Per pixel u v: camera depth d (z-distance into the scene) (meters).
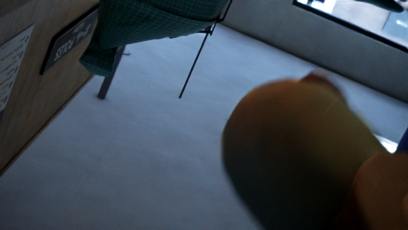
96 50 1.197
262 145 0.097
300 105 0.098
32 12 1.725
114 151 3.611
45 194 3.021
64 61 2.363
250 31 6.707
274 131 0.097
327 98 0.100
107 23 1.177
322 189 0.092
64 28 2.149
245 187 0.099
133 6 1.168
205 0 1.180
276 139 0.096
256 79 5.587
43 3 1.789
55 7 1.928
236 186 0.101
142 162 3.617
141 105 4.272
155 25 1.177
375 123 5.714
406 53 6.575
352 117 0.099
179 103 4.529
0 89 1.730
